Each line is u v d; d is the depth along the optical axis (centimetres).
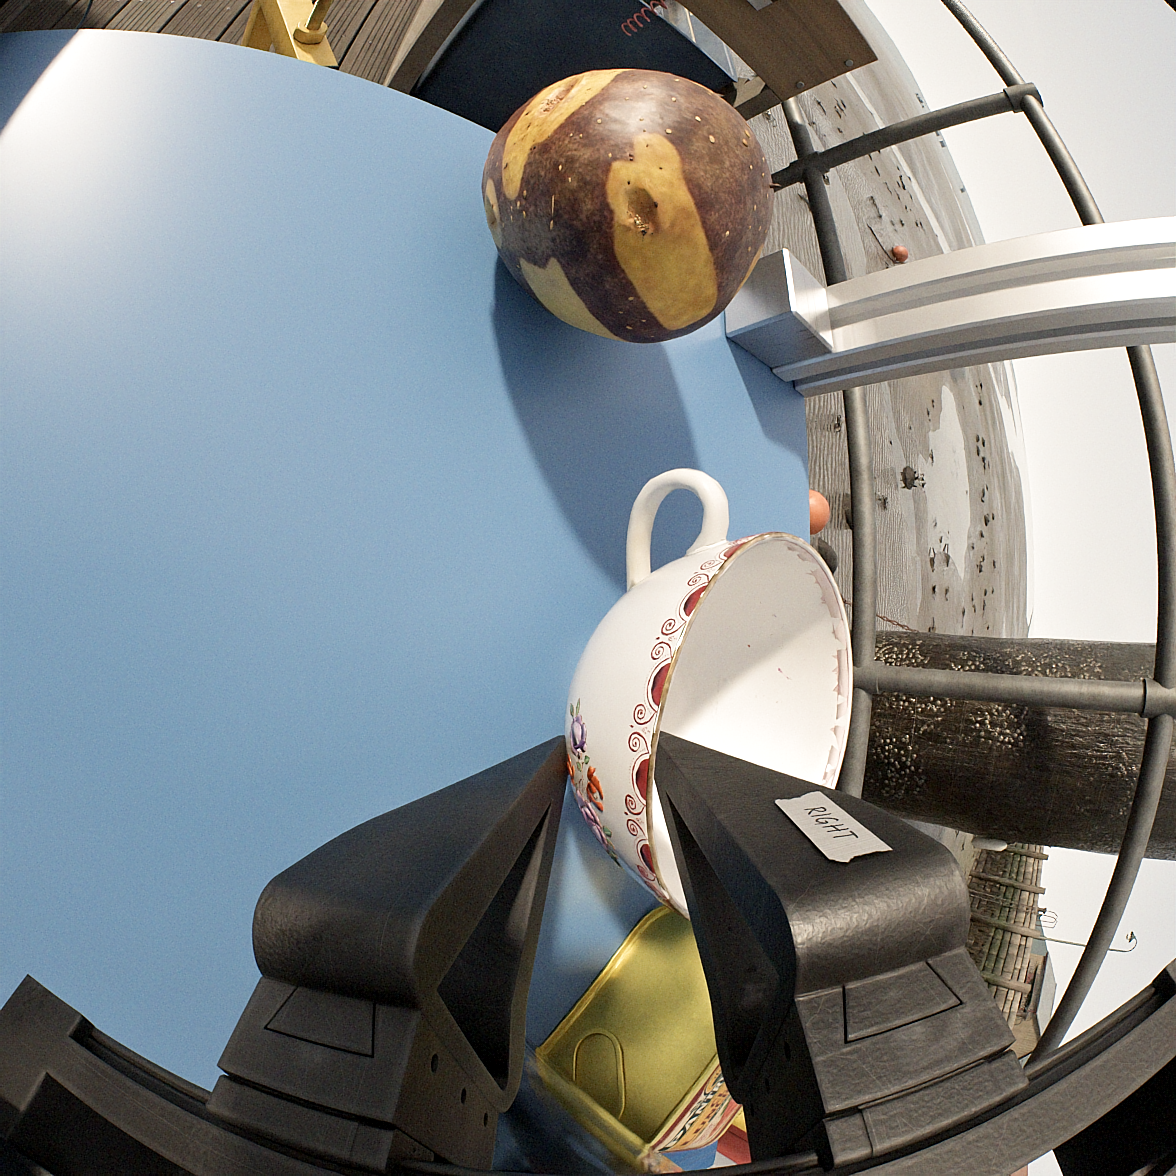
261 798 9.0
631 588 12.3
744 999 5.8
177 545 8.0
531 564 13.7
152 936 6.9
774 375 22.8
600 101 7.1
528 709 13.7
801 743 15.2
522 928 7.2
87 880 6.1
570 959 14.7
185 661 8.1
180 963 7.2
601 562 15.3
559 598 14.3
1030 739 62.5
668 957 15.2
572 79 7.8
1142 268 8.8
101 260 6.0
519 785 7.8
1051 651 68.9
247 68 6.8
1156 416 35.6
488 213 9.9
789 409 23.7
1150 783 36.0
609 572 15.6
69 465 6.3
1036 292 12.3
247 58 6.7
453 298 11.8
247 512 9.0
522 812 7.5
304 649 9.8
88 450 6.6
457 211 11.7
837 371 22.0
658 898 9.4
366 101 9.3
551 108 7.9
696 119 7.1
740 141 7.7
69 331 5.9
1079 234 10.2
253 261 8.4
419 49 56.3
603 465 15.4
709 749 8.9
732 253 9.0
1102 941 35.7
